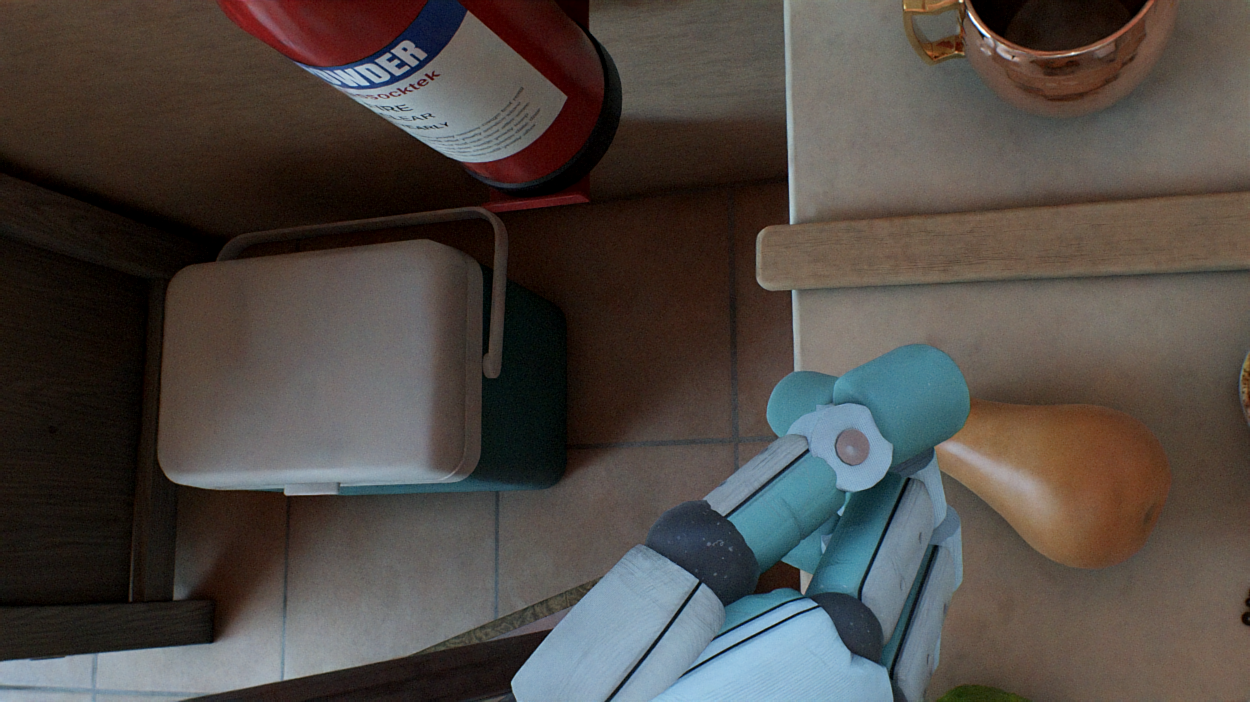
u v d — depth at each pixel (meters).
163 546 1.700
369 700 1.023
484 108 0.881
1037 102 0.540
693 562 0.229
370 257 1.357
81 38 1.149
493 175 1.003
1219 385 0.547
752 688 0.217
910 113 0.615
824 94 0.632
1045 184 0.587
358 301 1.354
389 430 1.316
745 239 1.568
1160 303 0.561
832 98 0.630
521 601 1.601
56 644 1.494
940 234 0.589
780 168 1.535
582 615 0.227
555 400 1.581
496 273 1.413
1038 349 0.576
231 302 1.413
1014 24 0.601
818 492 0.237
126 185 1.586
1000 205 0.592
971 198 0.598
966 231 0.585
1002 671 0.561
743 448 1.528
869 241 0.601
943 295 0.595
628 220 1.629
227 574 1.765
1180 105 0.571
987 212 0.584
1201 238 0.549
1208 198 0.550
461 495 1.654
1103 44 0.494
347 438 1.332
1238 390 0.544
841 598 0.231
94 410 1.634
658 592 0.225
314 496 1.734
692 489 1.543
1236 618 0.531
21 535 1.511
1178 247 0.551
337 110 1.332
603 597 0.228
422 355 1.315
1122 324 0.565
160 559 1.693
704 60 1.208
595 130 1.004
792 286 0.614
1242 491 0.538
